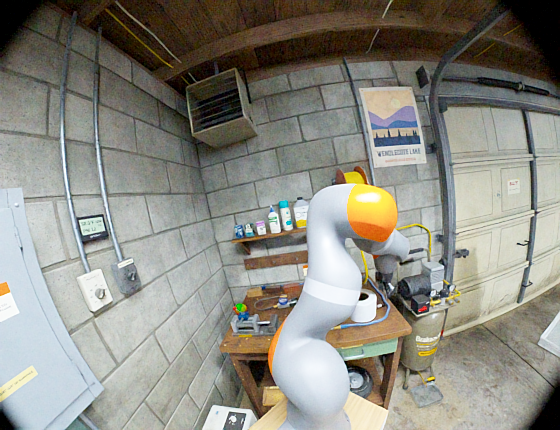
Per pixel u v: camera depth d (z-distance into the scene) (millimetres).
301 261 1304
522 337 746
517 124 781
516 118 771
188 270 988
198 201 1223
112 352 441
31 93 241
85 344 363
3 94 162
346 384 306
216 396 904
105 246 519
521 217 897
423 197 1102
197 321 959
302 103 1113
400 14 612
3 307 148
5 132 197
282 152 1200
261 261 1349
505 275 1010
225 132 939
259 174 1251
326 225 407
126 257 602
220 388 972
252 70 1163
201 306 1034
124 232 611
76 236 401
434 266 922
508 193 922
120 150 618
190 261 1024
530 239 912
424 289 914
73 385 228
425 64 891
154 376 566
